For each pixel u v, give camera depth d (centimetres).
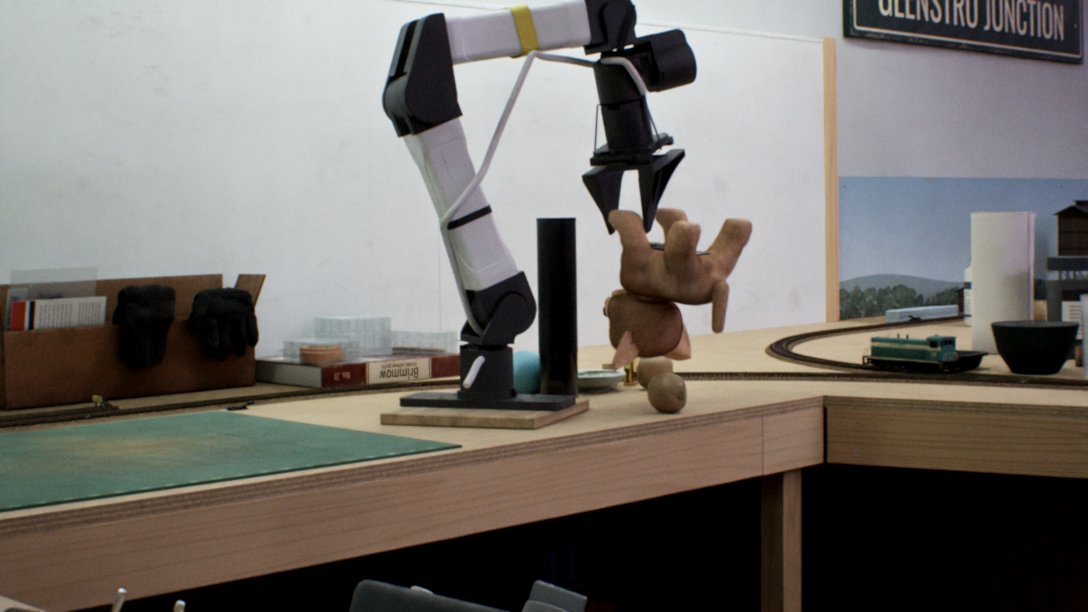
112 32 225.9
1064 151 420.0
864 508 353.5
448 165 192.4
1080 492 292.4
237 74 240.7
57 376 213.0
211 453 169.3
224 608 244.2
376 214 259.7
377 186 259.7
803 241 337.9
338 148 254.1
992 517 270.5
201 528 149.1
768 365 255.4
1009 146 400.0
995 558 271.7
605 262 296.7
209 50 237.1
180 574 147.6
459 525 171.2
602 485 186.1
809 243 339.3
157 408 204.4
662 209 209.2
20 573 136.4
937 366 231.4
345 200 255.4
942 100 378.0
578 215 291.5
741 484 329.4
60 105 220.7
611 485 187.2
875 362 239.7
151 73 230.5
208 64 237.1
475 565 272.9
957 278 382.5
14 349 208.6
